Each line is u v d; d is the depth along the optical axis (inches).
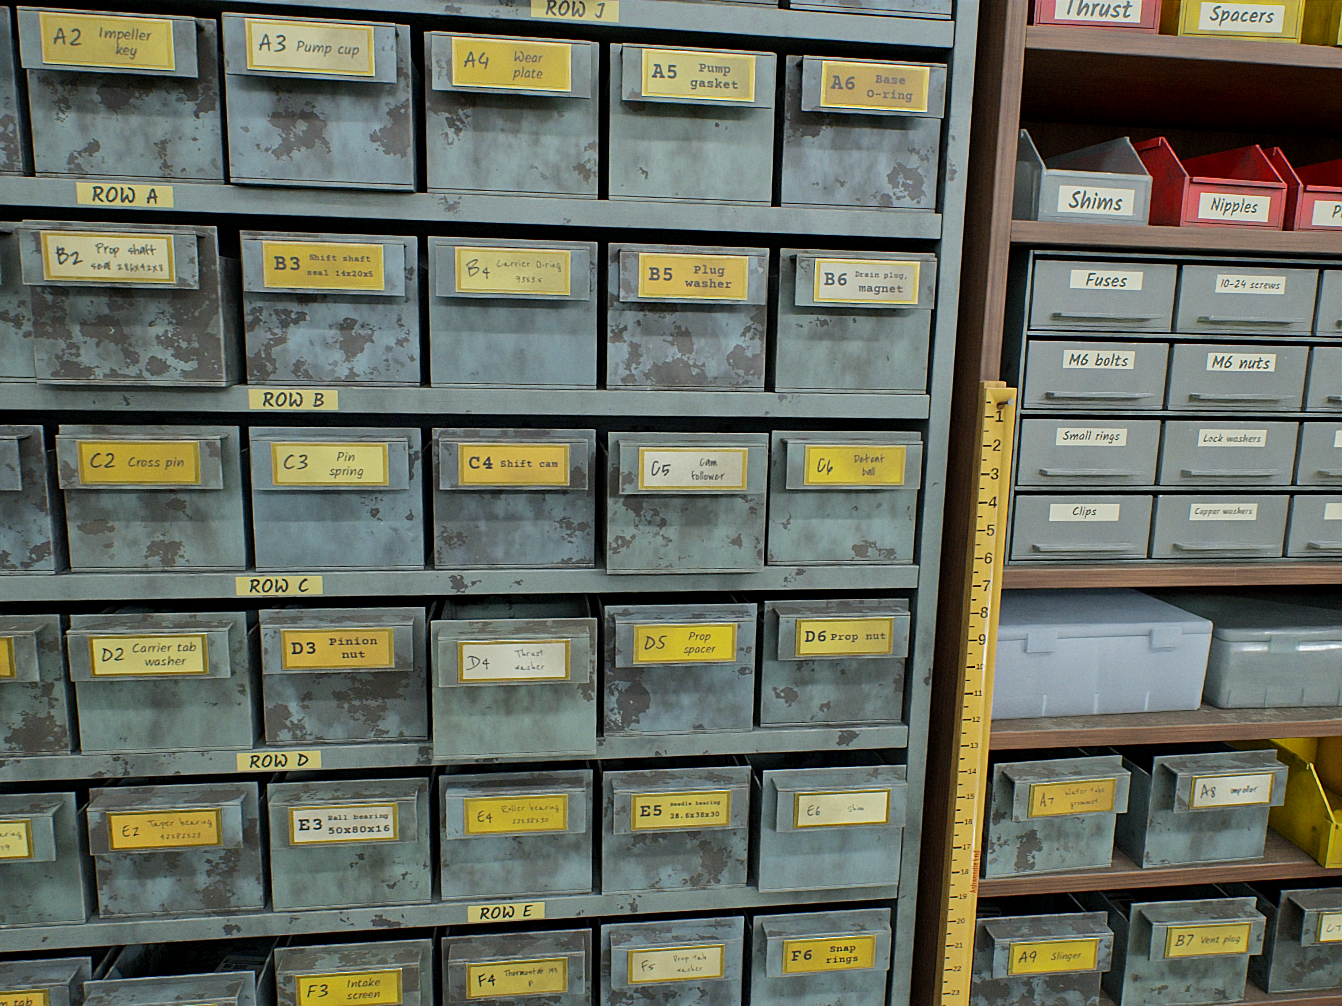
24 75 30.27
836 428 44.71
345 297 32.09
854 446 34.18
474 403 32.98
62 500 32.65
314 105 30.32
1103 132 44.86
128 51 29.04
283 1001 34.61
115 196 30.41
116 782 36.82
